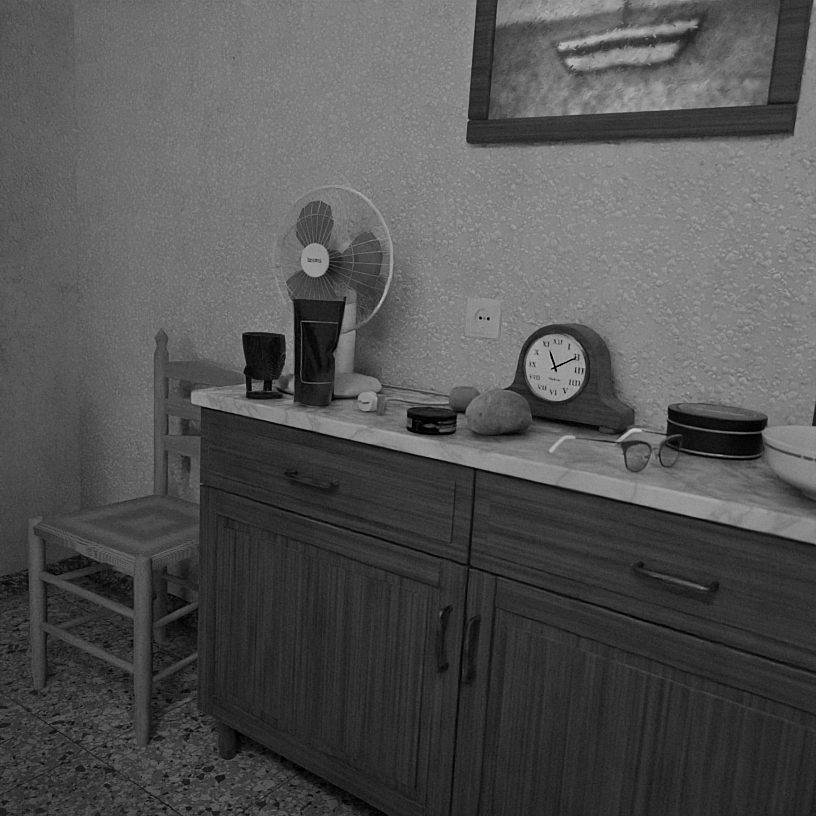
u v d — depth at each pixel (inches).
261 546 61.74
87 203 98.05
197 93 84.51
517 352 65.46
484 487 49.17
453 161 67.10
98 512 80.09
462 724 52.08
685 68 54.85
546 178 62.36
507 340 65.89
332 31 73.13
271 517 60.62
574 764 47.60
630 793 45.67
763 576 39.90
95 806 63.15
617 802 46.21
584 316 61.72
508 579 49.06
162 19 86.50
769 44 51.66
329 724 59.42
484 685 50.73
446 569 51.52
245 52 79.81
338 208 74.92
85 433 103.59
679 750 43.68
